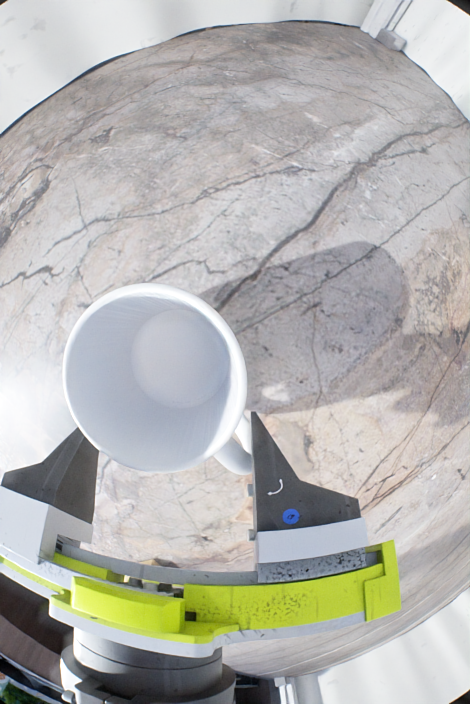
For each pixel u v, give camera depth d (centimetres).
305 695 21.4
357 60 15.7
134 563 7.2
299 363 19.9
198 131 17.6
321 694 20.0
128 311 13.0
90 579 5.3
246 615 5.5
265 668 28.1
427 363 20.1
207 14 12.1
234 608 5.7
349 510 7.3
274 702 66.5
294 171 18.2
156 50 15.6
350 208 18.6
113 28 9.9
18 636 29.6
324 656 28.0
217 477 20.8
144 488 20.9
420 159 17.8
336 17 12.3
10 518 6.5
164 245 18.8
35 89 13.3
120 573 6.8
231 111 17.4
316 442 20.6
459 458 21.5
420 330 19.8
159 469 10.6
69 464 9.4
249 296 19.3
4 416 20.1
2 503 6.9
